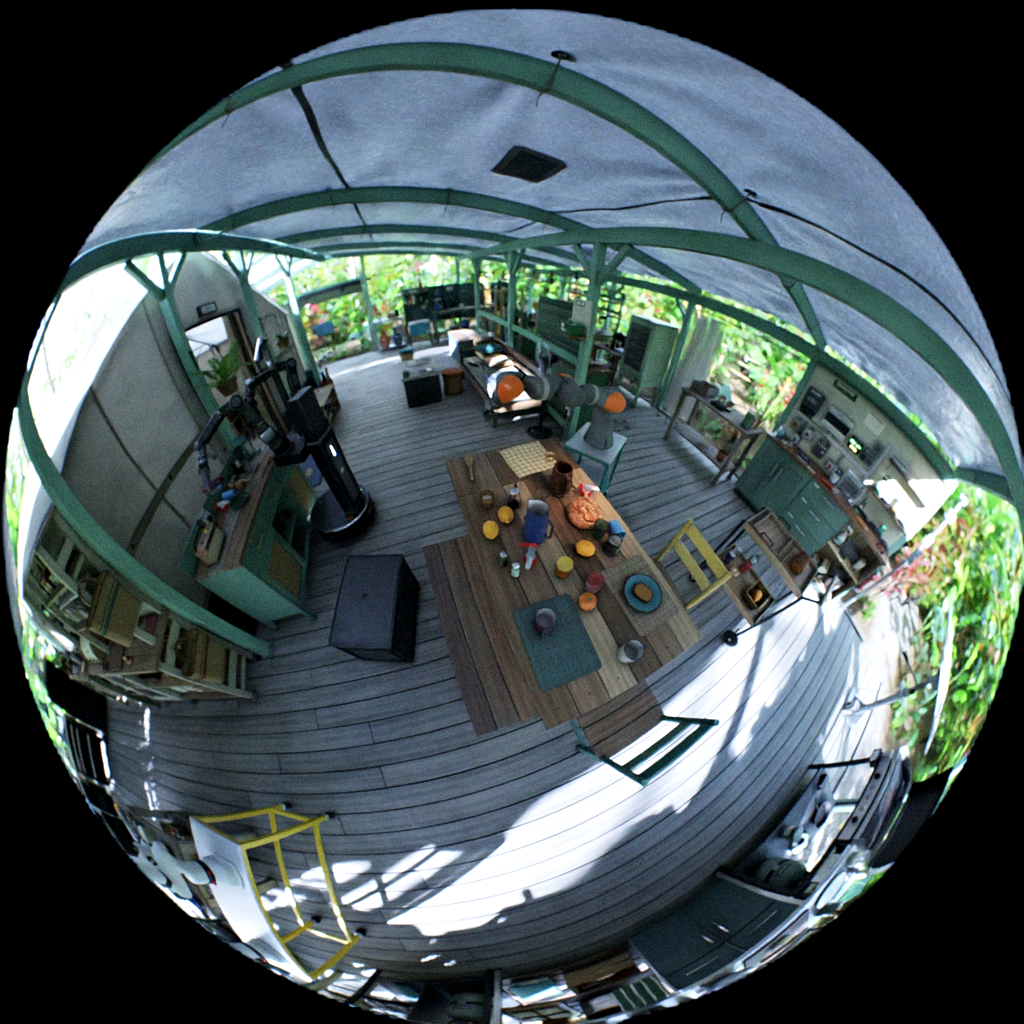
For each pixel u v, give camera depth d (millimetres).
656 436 3374
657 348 3115
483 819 945
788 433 2062
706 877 475
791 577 1096
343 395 4125
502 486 1546
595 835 860
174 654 654
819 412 1616
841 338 920
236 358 1190
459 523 2293
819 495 1647
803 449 1932
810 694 1177
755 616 1419
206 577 916
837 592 1598
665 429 3535
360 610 1335
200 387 1052
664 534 2278
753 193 309
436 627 1713
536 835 882
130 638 360
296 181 485
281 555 1443
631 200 823
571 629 1022
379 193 977
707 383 2736
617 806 973
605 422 1782
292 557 1582
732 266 1153
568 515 1373
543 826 920
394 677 1469
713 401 2487
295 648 1484
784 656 1449
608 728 978
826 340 1236
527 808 998
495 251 3033
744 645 1569
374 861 657
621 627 1027
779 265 531
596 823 913
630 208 923
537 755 1213
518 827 917
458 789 1059
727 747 1103
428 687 1451
